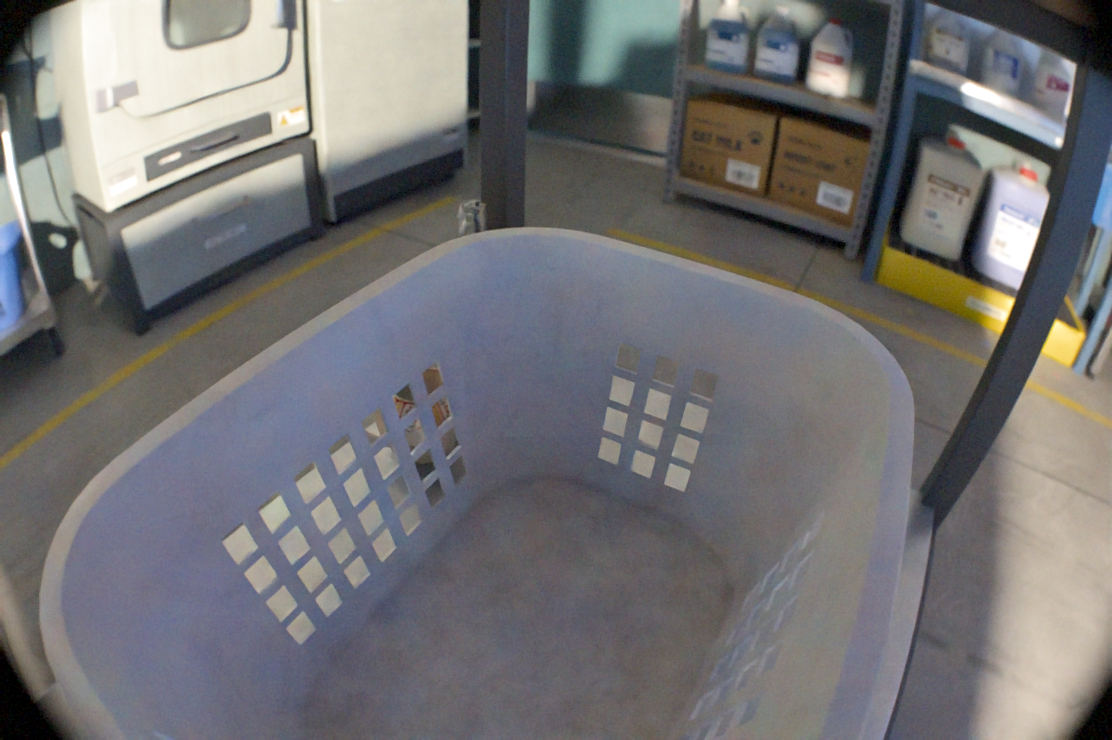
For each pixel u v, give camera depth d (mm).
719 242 1800
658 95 2409
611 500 542
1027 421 1104
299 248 1671
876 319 1460
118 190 1043
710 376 1214
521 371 517
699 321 443
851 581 222
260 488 318
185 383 1104
